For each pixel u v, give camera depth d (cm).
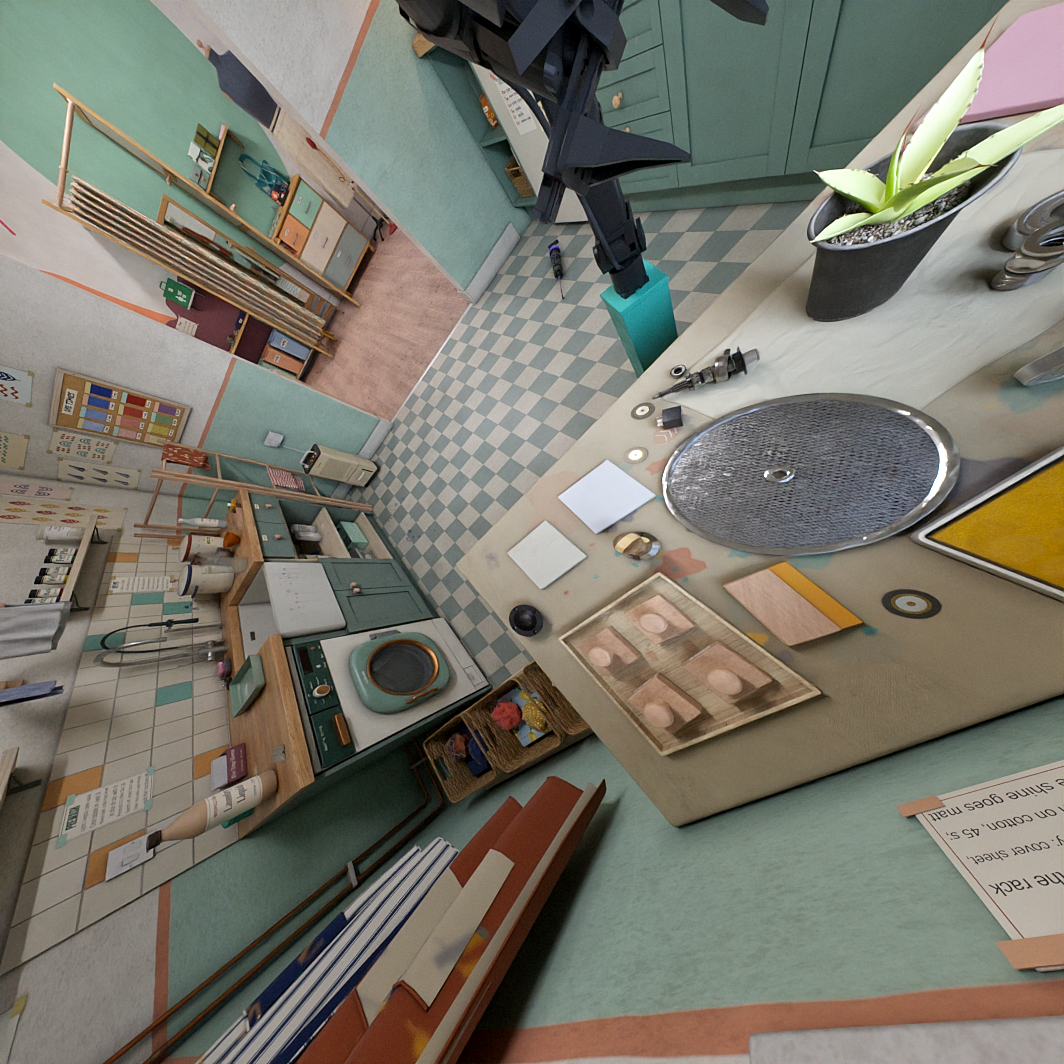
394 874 65.2
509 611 54.9
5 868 78.4
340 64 127.8
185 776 107.4
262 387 199.5
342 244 345.9
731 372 40.3
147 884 86.2
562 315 174.6
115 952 76.6
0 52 214.5
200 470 218.4
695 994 20.9
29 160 246.0
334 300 407.2
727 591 35.8
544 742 101.3
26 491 166.9
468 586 182.1
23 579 132.6
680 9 85.6
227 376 186.3
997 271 28.6
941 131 22.7
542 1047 23.7
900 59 74.2
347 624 142.9
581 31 16.1
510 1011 28.1
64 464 178.9
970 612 26.3
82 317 143.1
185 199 294.8
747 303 40.6
